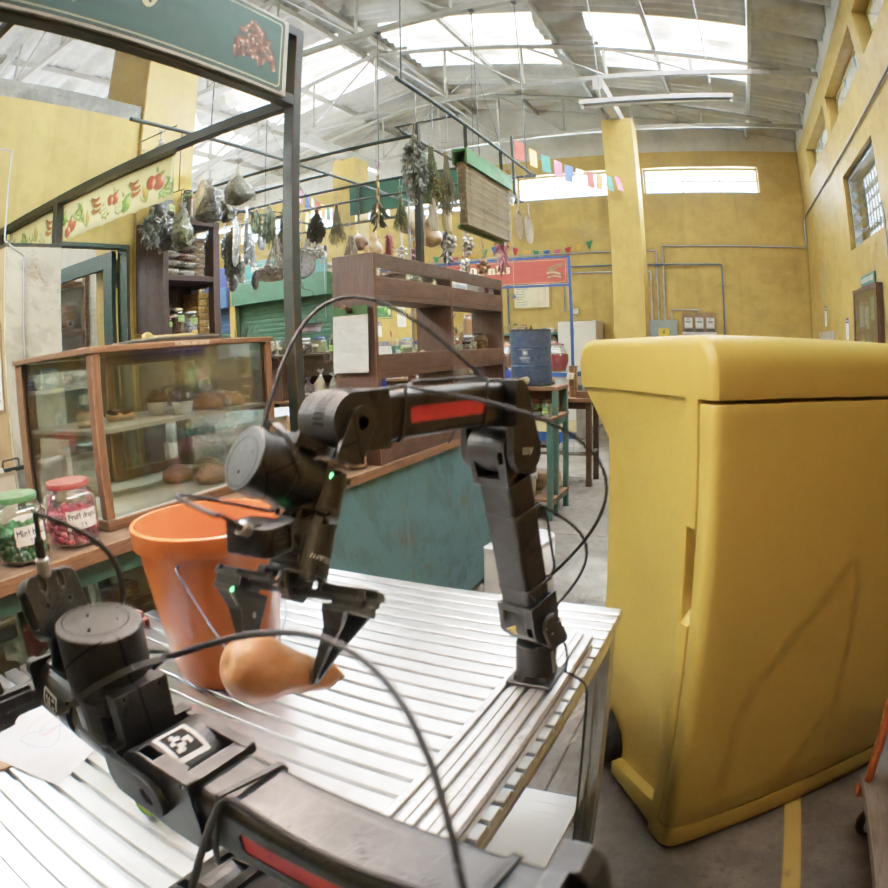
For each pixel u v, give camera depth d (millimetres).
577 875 239
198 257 3856
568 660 983
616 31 5780
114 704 320
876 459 1290
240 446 559
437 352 2807
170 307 3881
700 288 8941
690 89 6996
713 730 1298
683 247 8926
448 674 1006
